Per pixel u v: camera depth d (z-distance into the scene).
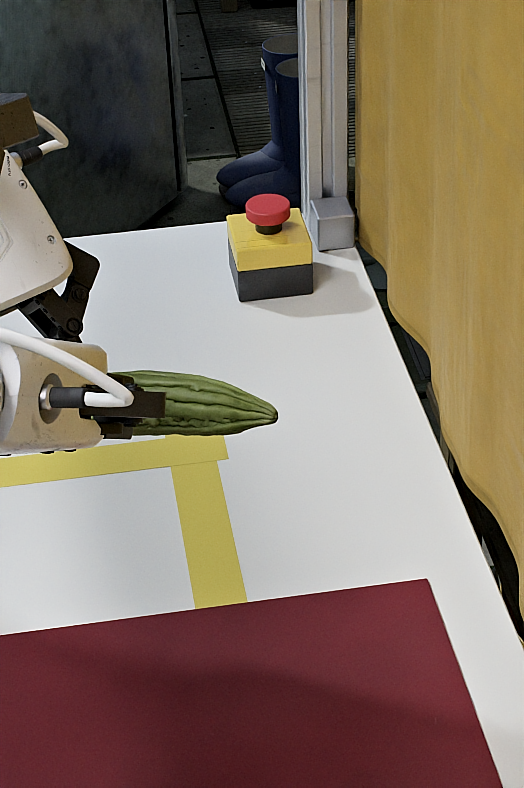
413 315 1.236
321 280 1.332
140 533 1.055
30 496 1.094
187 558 1.031
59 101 2.617
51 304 0.817
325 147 1.365
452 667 0.935
